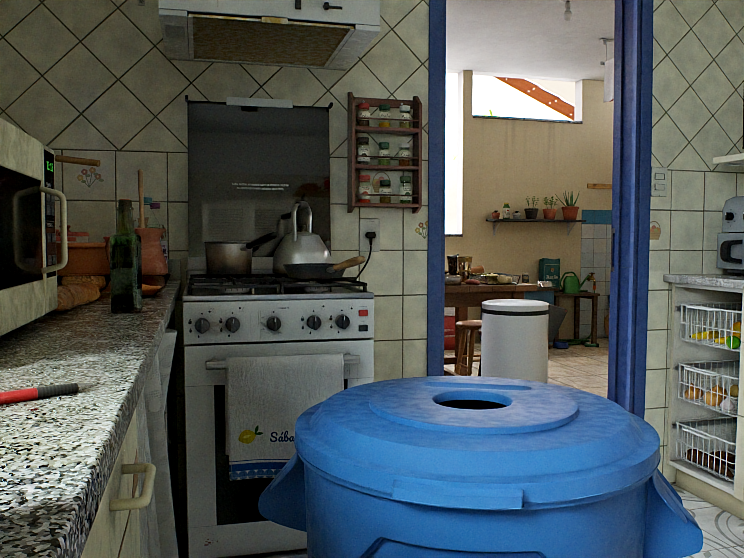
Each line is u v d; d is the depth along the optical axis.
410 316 2.439
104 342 0.863
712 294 2.723
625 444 0.945
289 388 1.642
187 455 1.657
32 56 2.072
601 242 6.926
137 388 0.654
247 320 1.682
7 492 0.347
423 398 1.121
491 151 6.558
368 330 1.763
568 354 5.979
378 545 0.914
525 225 6.697
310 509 1.029
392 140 2.384
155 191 2.191
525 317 3.348
